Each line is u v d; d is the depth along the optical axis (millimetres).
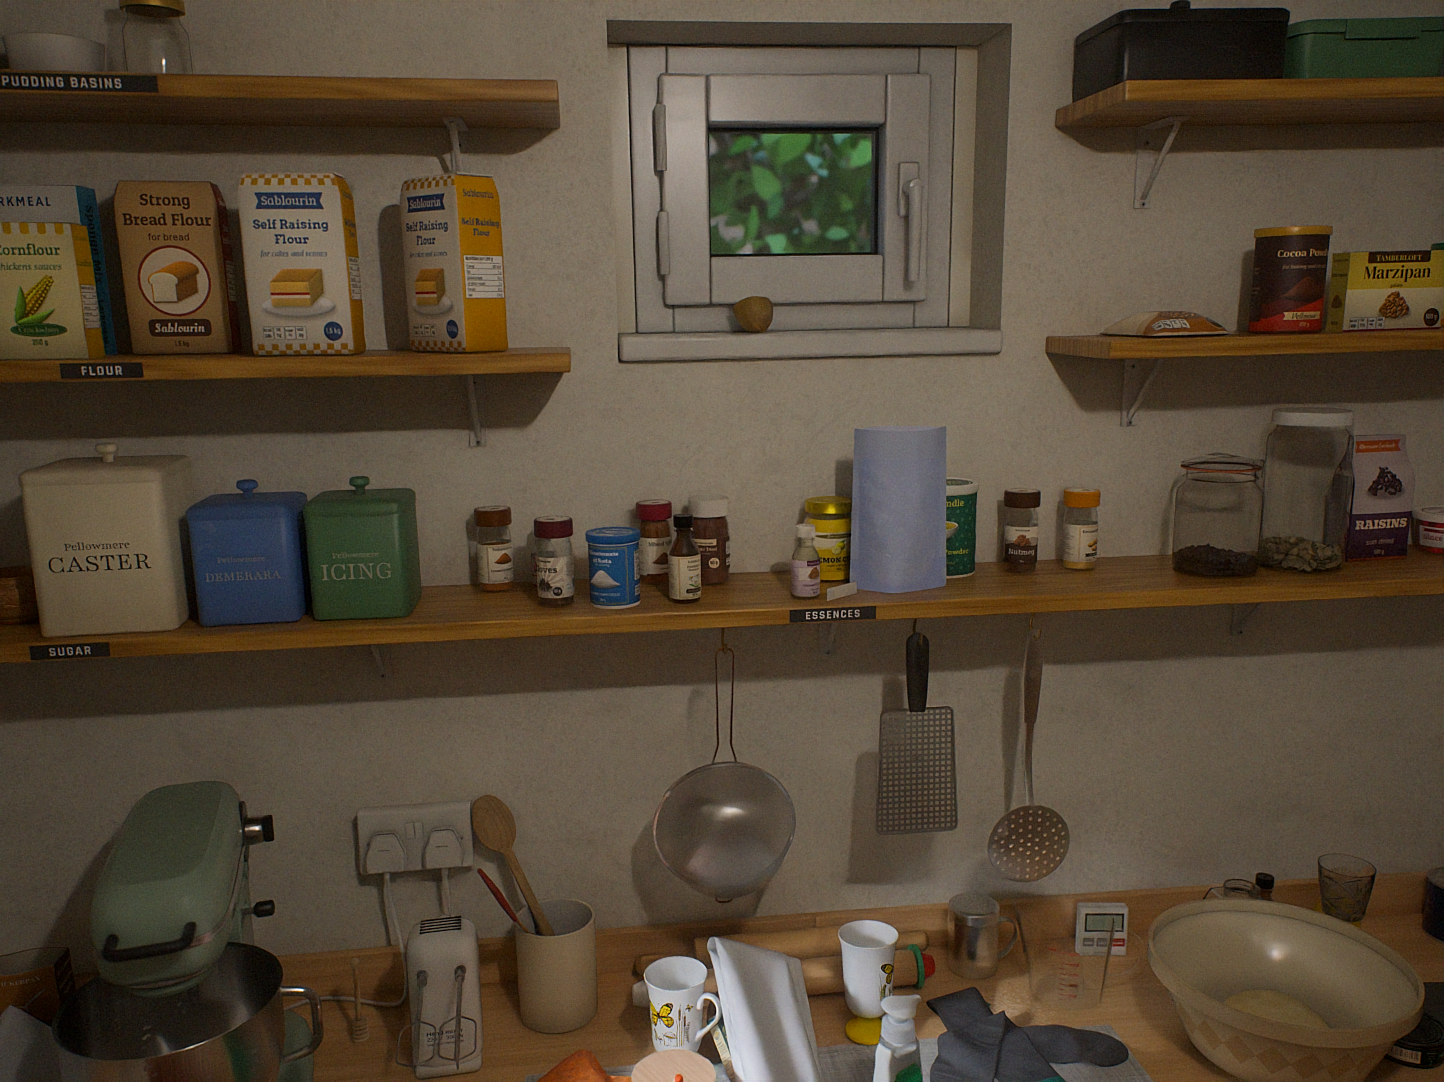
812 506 1523
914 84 1599
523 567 1563
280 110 1307
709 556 1514
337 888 1622
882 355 1573
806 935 1660
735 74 1570
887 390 1574
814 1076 1333
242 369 1282
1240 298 1607
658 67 1577
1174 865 1771
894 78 1595
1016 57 1508
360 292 1346
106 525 1316
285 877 1610
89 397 1458
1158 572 1557
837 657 1642
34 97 1227
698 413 1550
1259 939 1572
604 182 1478
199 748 1561
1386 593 1499
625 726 1625
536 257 1486
